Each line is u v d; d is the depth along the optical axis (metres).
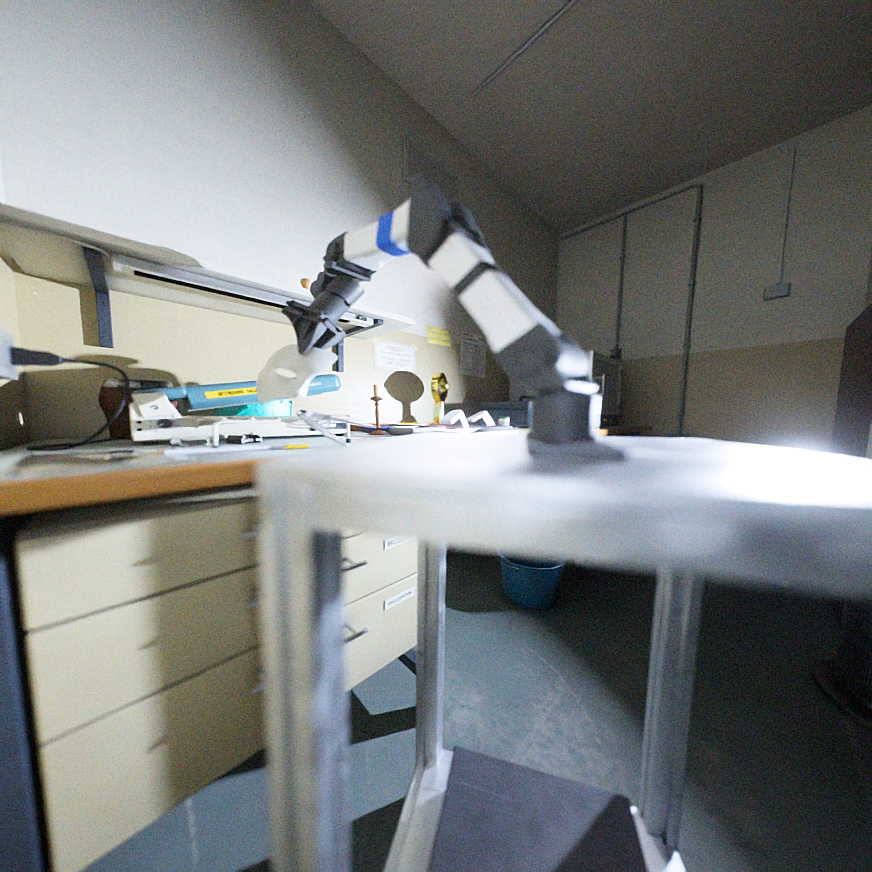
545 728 0.726
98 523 0.346
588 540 0.151
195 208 0.821
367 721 0.739
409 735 0.707
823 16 0.997
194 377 0.846
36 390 0.663
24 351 0.423
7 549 0.302
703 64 1.136
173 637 0.384
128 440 0.648
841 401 1.291
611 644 0.993
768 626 1.084
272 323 0.970
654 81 1.195
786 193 1.446
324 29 1.011
